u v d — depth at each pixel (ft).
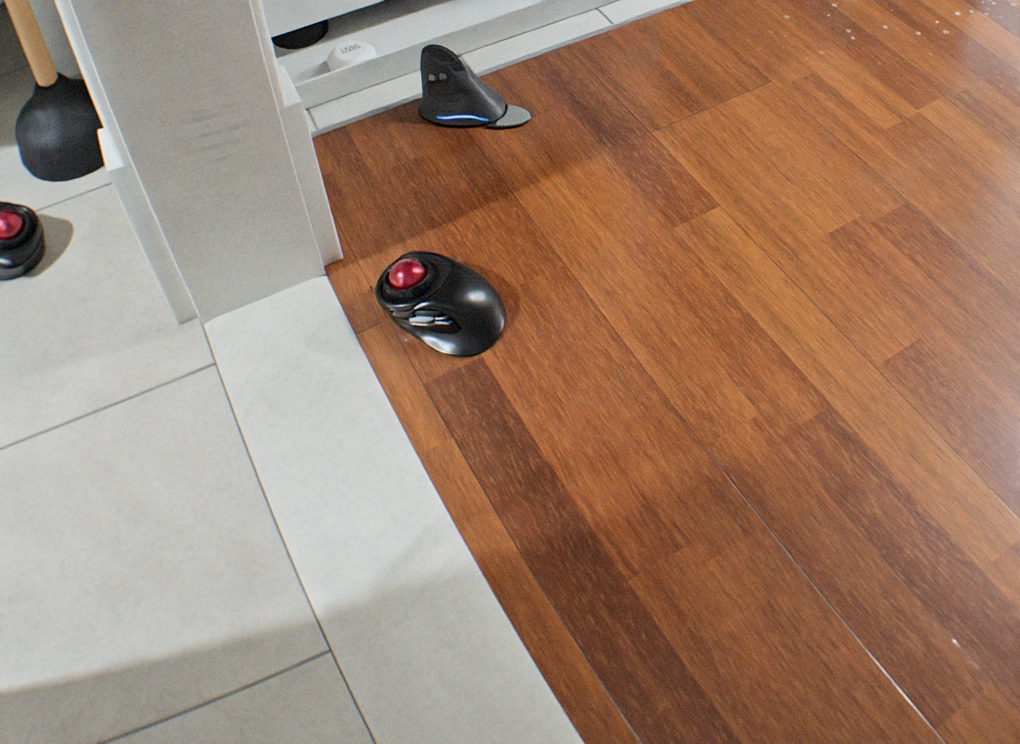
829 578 2.247
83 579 2.146
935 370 2.744
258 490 2.409
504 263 3.074
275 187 2.705
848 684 2.024
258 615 2.129
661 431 2.598
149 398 2.614
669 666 2.076
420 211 3.248
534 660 2.085
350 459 2.489
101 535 2.255
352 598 2.176
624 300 2.962
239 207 2.671
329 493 2.404
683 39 4.034
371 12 4.151
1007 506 2.380
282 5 3.711
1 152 3.421
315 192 2.851
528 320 2.897
